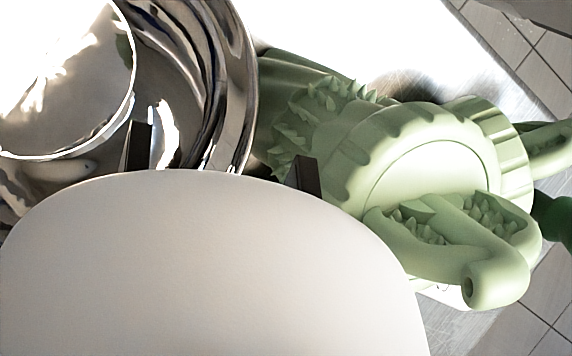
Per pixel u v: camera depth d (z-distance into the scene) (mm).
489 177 272
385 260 149
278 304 125
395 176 254
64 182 314
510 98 413
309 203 147
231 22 277
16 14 290
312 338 123
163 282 124
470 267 226
